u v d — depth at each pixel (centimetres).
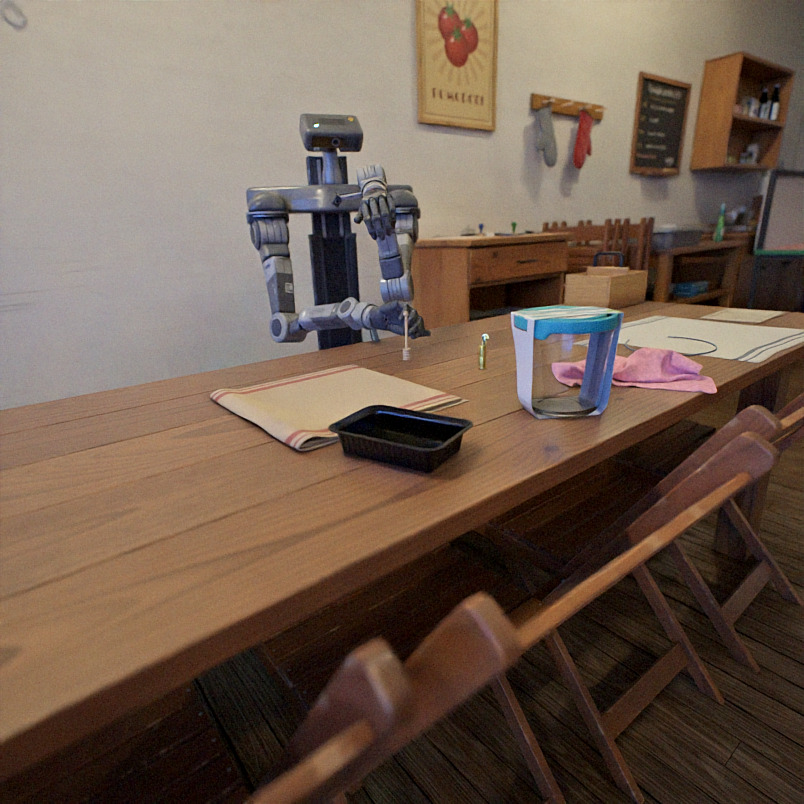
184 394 99.9
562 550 101.0
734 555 168.9
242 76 201.8
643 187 395.2
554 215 337.4
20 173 167.6
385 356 124.0
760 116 469.1
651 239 325.6
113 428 83.4
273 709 121.7
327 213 178.6
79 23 168.8
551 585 99.4
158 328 202.7
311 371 113.0
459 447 69.6
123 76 178.7
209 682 129.7
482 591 90.5
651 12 352.4
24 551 51.3
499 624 32.6
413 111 253.2
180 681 39.0
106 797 60.3
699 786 102.8
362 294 258.2
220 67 196.4
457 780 104.9
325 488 61.2
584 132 325.7
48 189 172.7
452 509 55.6
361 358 122.9
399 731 44.9
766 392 151.4
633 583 158.9
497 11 269.2
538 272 270.6
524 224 321.4
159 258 197.5
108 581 46.3
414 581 93.6
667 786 102.9
